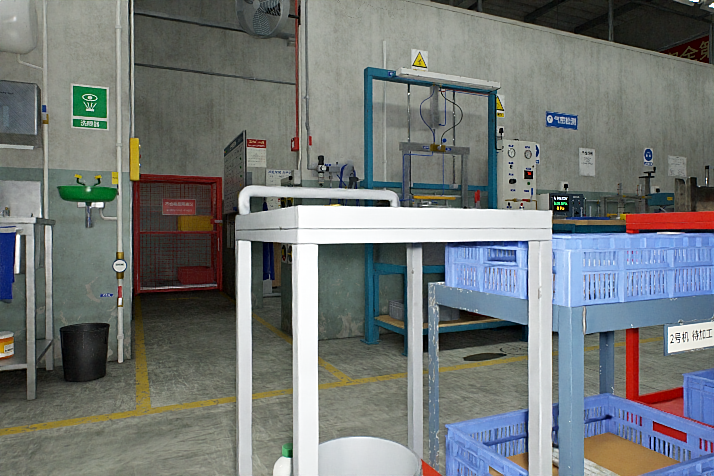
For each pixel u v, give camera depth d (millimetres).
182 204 6252
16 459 1681
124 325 2993
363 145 3651
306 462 638
